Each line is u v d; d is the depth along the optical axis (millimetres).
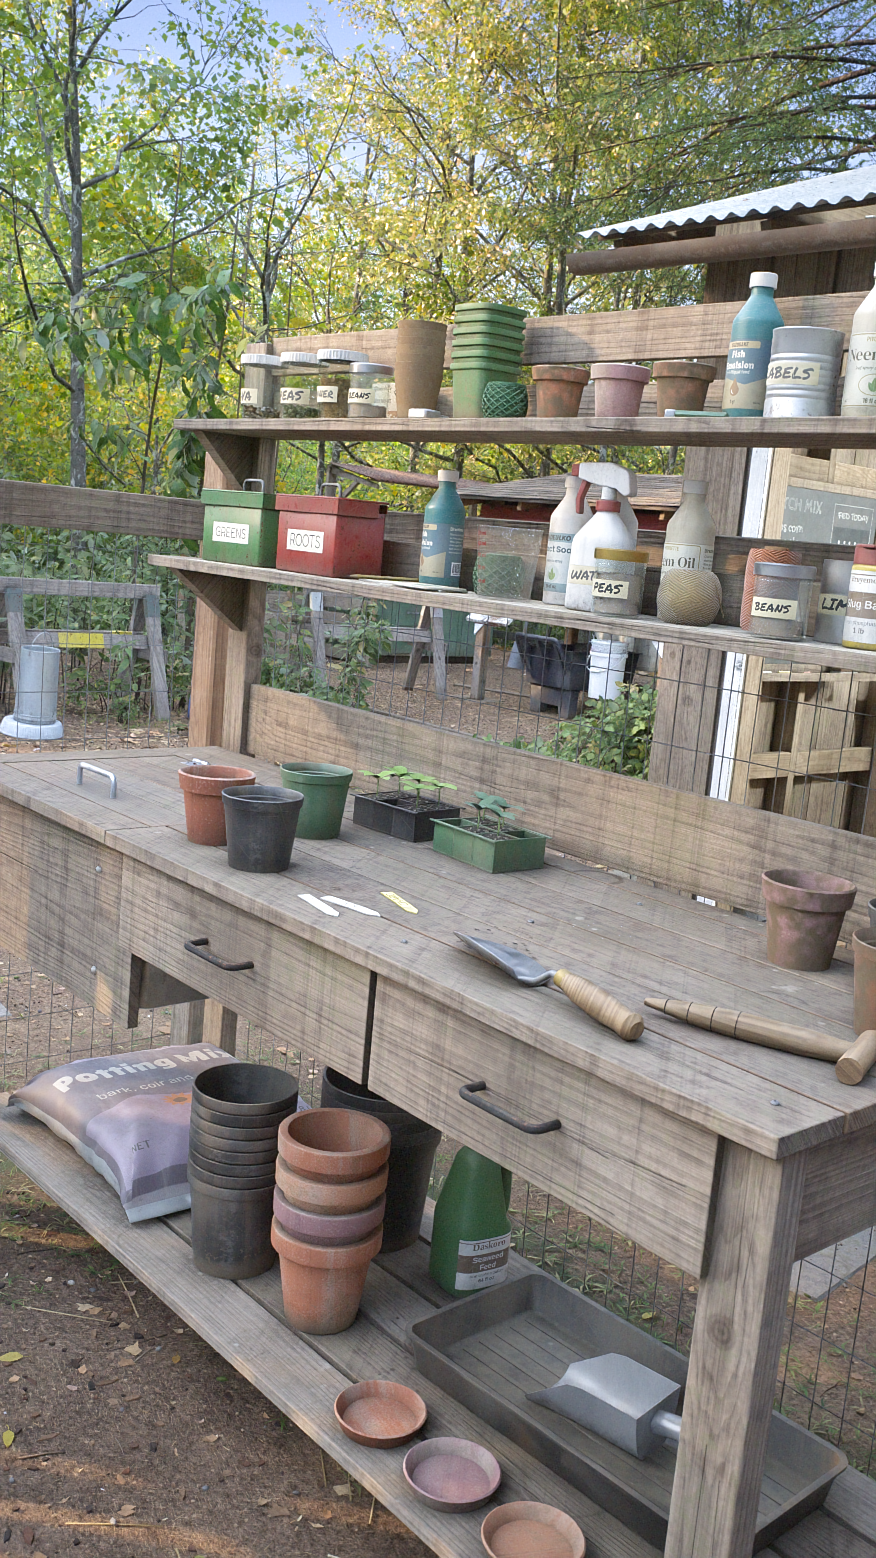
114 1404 2095
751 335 1759
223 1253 2083
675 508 9472
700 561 1879
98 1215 2248
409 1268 2172
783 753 5127
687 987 1544
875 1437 2182
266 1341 1945
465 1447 1734
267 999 1762
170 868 1899
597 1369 1883
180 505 2966
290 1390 1841
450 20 16370
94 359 8739
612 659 10277
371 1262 2180
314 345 2583
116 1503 1887
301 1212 1920
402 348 2217
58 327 8826
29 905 2319
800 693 5125
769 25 15136
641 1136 1298
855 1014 1440
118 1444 2006
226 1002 1835
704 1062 1319
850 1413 2238
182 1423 2065
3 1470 1930
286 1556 1819
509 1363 1938
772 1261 1212
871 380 1635
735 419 1689
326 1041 1669
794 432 1628
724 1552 1259
